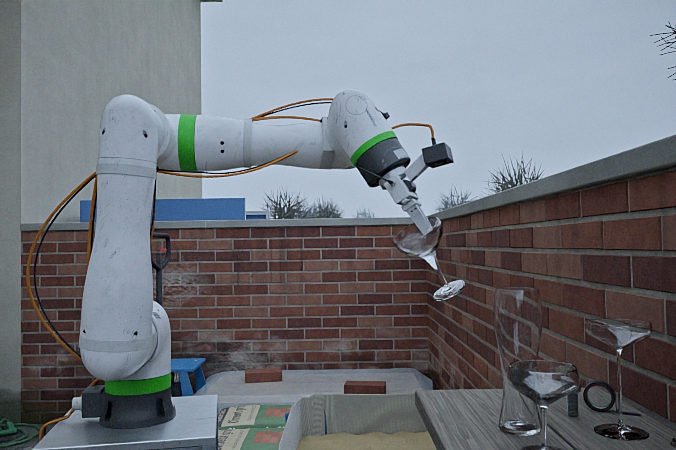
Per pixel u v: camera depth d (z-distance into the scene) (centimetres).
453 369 297.9
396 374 370.7
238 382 355.9
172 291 386.4
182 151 124.7
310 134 128.2
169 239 362.9
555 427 101.3
